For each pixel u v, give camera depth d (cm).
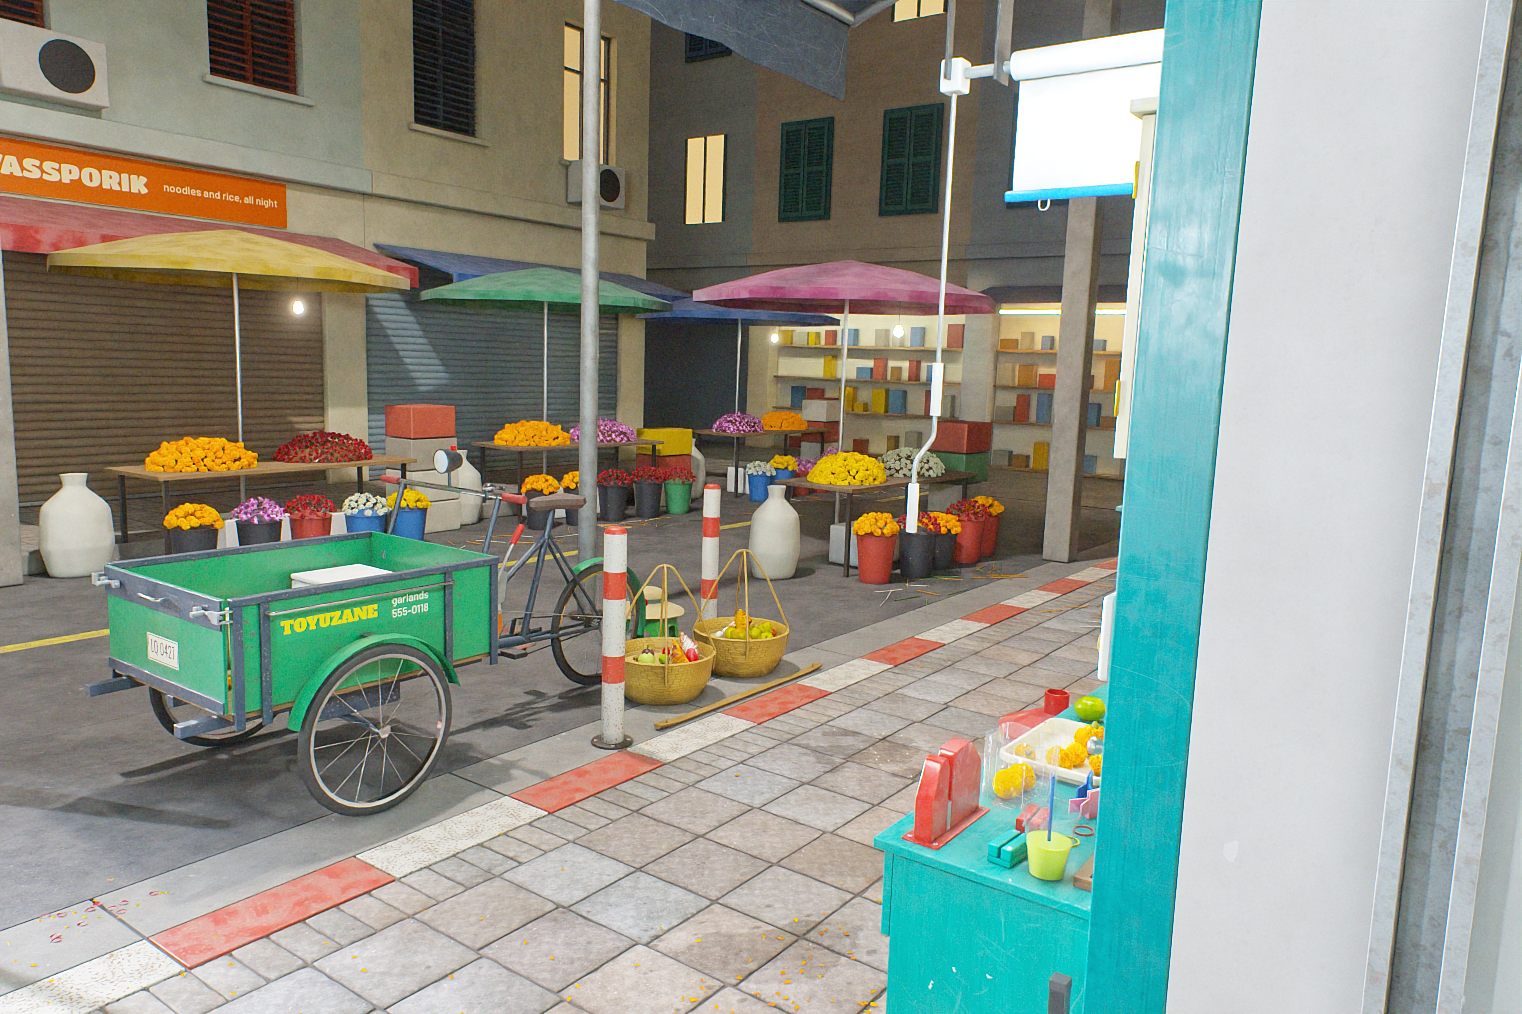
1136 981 97.6
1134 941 97.4
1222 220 87.4
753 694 497.5
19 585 668.9
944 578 785.5
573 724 450.8
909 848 176.8
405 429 885.4
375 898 304.8
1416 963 83.5
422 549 425.5
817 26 279.0
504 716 457.9
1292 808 88.2
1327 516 84.6
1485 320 77.1
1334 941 87.3
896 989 182.4
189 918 290.7
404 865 323.4
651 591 555.9
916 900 178.4
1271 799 89.1
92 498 699.5
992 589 755.2
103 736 420.9
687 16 239.6
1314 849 87.5
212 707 327.3
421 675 387.7
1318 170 82.8
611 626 420.2
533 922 294.3
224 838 337.8
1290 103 83.6
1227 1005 92.8
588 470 617.8
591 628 493.8
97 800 362.9
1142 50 246.8
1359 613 84.0
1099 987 99.8
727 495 1226.2
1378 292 81.2
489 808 365.3
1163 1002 96.4
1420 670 77.6
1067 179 265.0
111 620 365.1
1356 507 83.4
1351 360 82.7
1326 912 87.4
